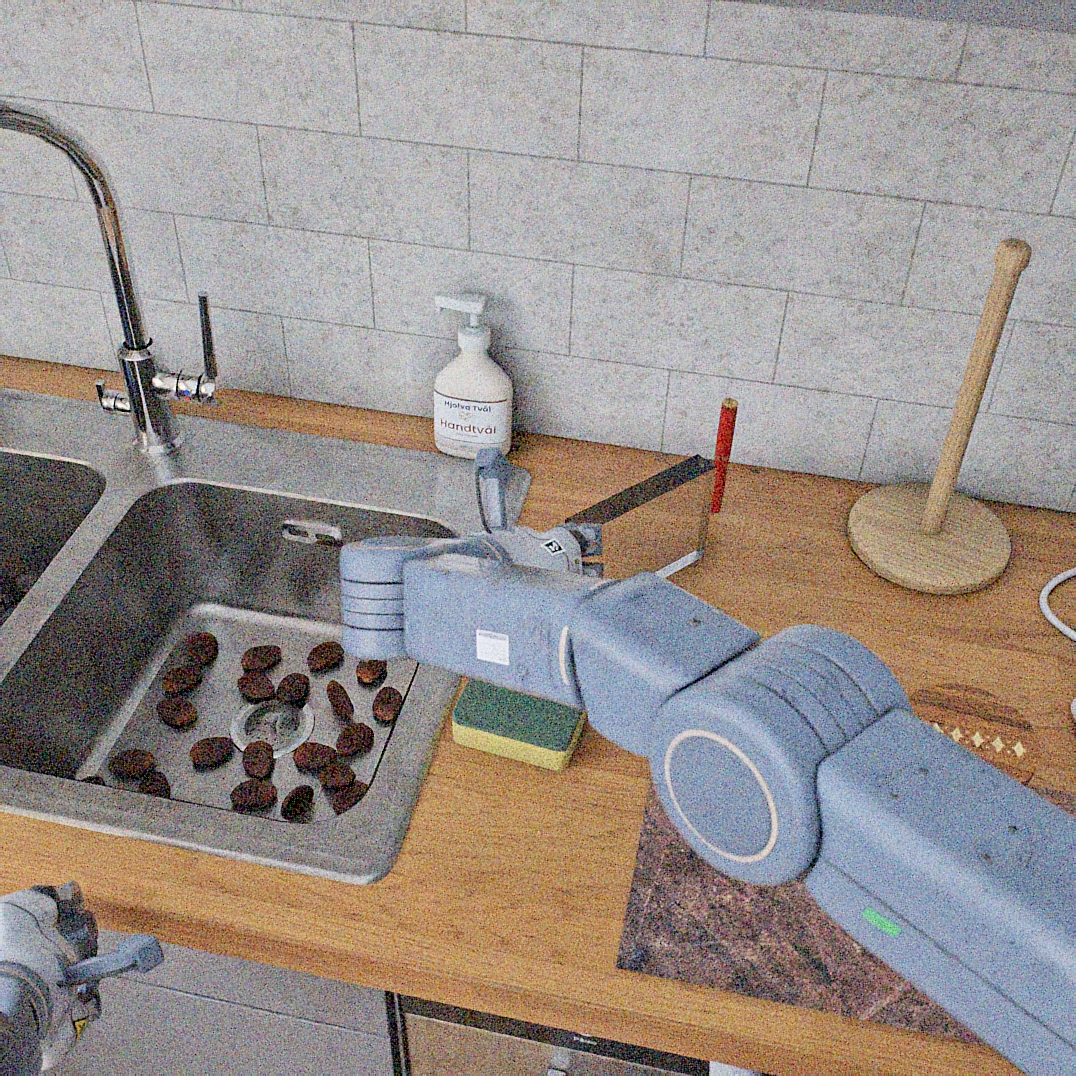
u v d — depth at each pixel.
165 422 1.231
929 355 1.139
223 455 1.249
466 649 0.696
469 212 1.146
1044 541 1.182
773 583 1.129
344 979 0.863
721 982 0.828
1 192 1.243
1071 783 0.964
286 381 1.319
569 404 1.260
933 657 1.063
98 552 1.141
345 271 1.216
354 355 1.278
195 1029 1.053
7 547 1.331
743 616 1.096
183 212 1.212
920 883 0.492
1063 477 1.192
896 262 1.089
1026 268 1.067
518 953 0.843
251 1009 1.007
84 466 1.238
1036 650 1.072
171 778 1.146
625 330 1.191
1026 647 1.075
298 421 1.301
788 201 1.074
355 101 1.100
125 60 1.122
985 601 1.118
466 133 1.097
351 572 0.775
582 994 0.822
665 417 1.245
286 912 0.863
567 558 0.884
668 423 1.249
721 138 1.051
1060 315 1.088
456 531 1.171
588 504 1.208
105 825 0.909
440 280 1.199
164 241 1.238
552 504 1.207
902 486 1.212
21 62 1.146
